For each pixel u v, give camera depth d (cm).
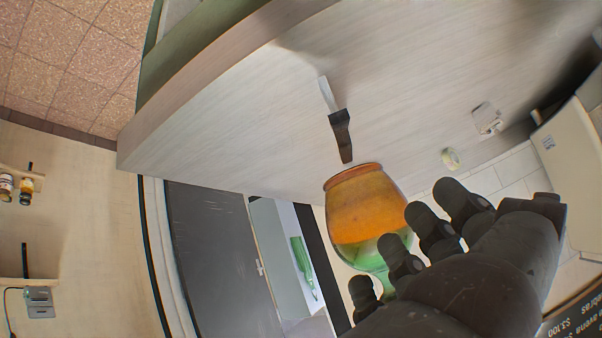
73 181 98.6
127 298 101.6
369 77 19.0
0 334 26.8
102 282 92.8
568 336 31.8
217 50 15.0
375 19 13.1
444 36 15.7
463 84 24.1
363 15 12.6
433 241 9.5
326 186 43.6
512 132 53.6
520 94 32.4
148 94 22.5
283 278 293.6
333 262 72.3
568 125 30.9
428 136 38.6
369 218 35.8
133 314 99.7
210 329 117.8
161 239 122.6
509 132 54.0
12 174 55.2
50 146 88.8
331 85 18.7
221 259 158.6
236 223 196.0
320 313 528.4
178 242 128.7
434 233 9.5
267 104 18.6
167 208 135.8
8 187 51.4
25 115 73.9
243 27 14.3
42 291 49.6
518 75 25.0
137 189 129.9
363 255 36.1
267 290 193.4
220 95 15.9
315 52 14.8
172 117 16.1
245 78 15.2
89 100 95.6
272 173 32.9
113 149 131.1
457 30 15.2
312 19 12.2
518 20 14.2
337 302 68.0
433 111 29.3
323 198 58.3
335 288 69.2
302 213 78.6
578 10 11.4
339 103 21.6
